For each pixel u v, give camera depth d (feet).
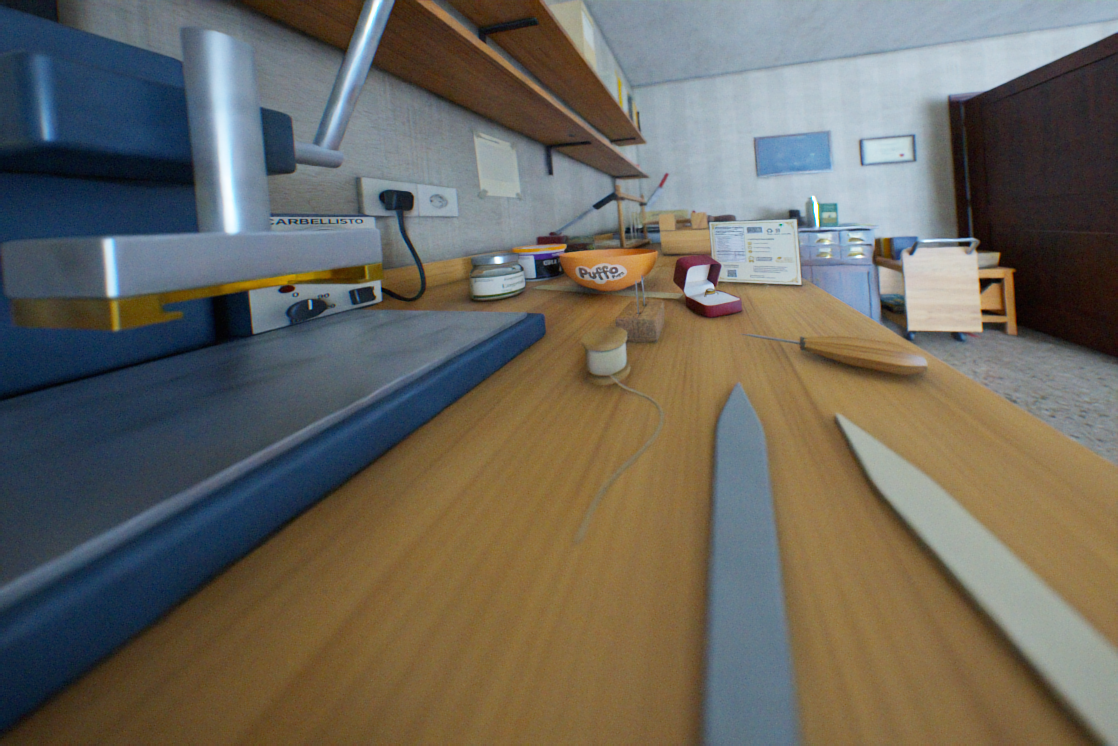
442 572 0.269
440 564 0.275
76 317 0.348
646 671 0.204
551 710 0.189
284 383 0.468
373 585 0.261
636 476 0.360
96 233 0.563
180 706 0.198
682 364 0.634
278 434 0.347
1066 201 4.658
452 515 0.322
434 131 1.827
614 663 0.208
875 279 5.391
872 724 0.179
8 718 0.188
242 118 0.490
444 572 0.268
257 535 0.293
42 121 0.390
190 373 0.519
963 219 6.323
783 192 7.044
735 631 0.213
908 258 4.888
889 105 6.575
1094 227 4.349
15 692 0.190
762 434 0.404
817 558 0.266
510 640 0.222
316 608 0.247
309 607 0.248
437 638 0.225
